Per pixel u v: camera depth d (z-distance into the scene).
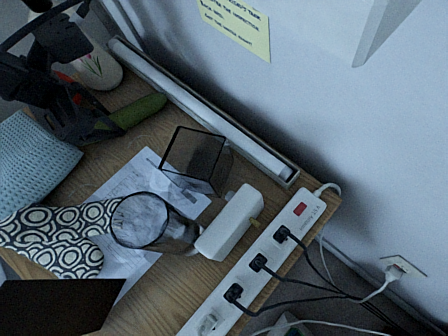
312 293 0.896
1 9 0.446
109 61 0.466
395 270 0.592
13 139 0.428
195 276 0.390
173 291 0.383
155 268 0.393
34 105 0.342
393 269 0.593
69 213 0.410
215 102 0.568
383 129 0.286
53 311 0.278
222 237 0.339
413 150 0.280
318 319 0.869
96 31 0.560
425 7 0.172
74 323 0.313
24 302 0.244
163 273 0.391
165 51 0.532
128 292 0.382
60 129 0.340
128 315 0.372
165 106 0.487
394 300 0.857
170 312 0.373
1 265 0.682
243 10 0.285
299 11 0.057
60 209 0.411
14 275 0.694
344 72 0.260
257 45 0.316
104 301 0.353
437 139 0.247
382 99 0.254
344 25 0.053
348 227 0.626
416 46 0.194
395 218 0.429
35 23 0.241
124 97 0.493
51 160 0.409
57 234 0.391
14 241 0.367
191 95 0.466
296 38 0.267
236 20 0.306
